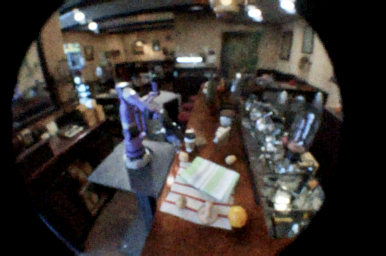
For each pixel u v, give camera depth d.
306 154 0.850
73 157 1.115
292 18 2.481
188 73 4.387
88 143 1.273
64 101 1.299
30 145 1.029
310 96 2.038
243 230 0.447
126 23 4.952
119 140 2.817
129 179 0.755
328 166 1.418
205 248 0.408
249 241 0.412
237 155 0.796
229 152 0.823
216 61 4.152
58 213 0.951
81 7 2.252
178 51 4.258
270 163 0.741
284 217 0.531
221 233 0.446
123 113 0.703
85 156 1.406
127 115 0.709
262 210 0.504
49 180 0.903
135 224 1.388
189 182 0.631
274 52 3.668
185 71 4.482
